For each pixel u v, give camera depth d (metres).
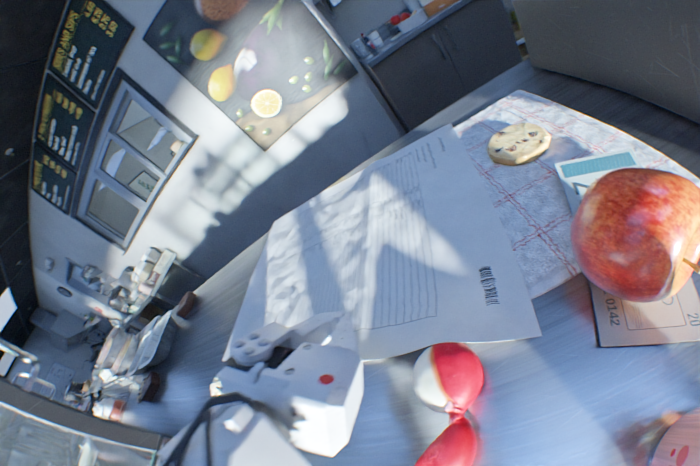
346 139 1.744
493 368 0.132
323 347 0.118
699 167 0.079
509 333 0.126
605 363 0.089
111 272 2.782
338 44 1.276
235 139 1.694
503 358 0.131
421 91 1.303
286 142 1.742
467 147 0.262
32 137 1.368
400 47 1.127
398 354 0.166
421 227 0.240
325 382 0.092
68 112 1.299
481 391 0.128
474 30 1.027
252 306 0.385
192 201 2.065
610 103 0.154
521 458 0.091
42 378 3.566
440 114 0.353
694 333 0.057
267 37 1.207
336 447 0.086
